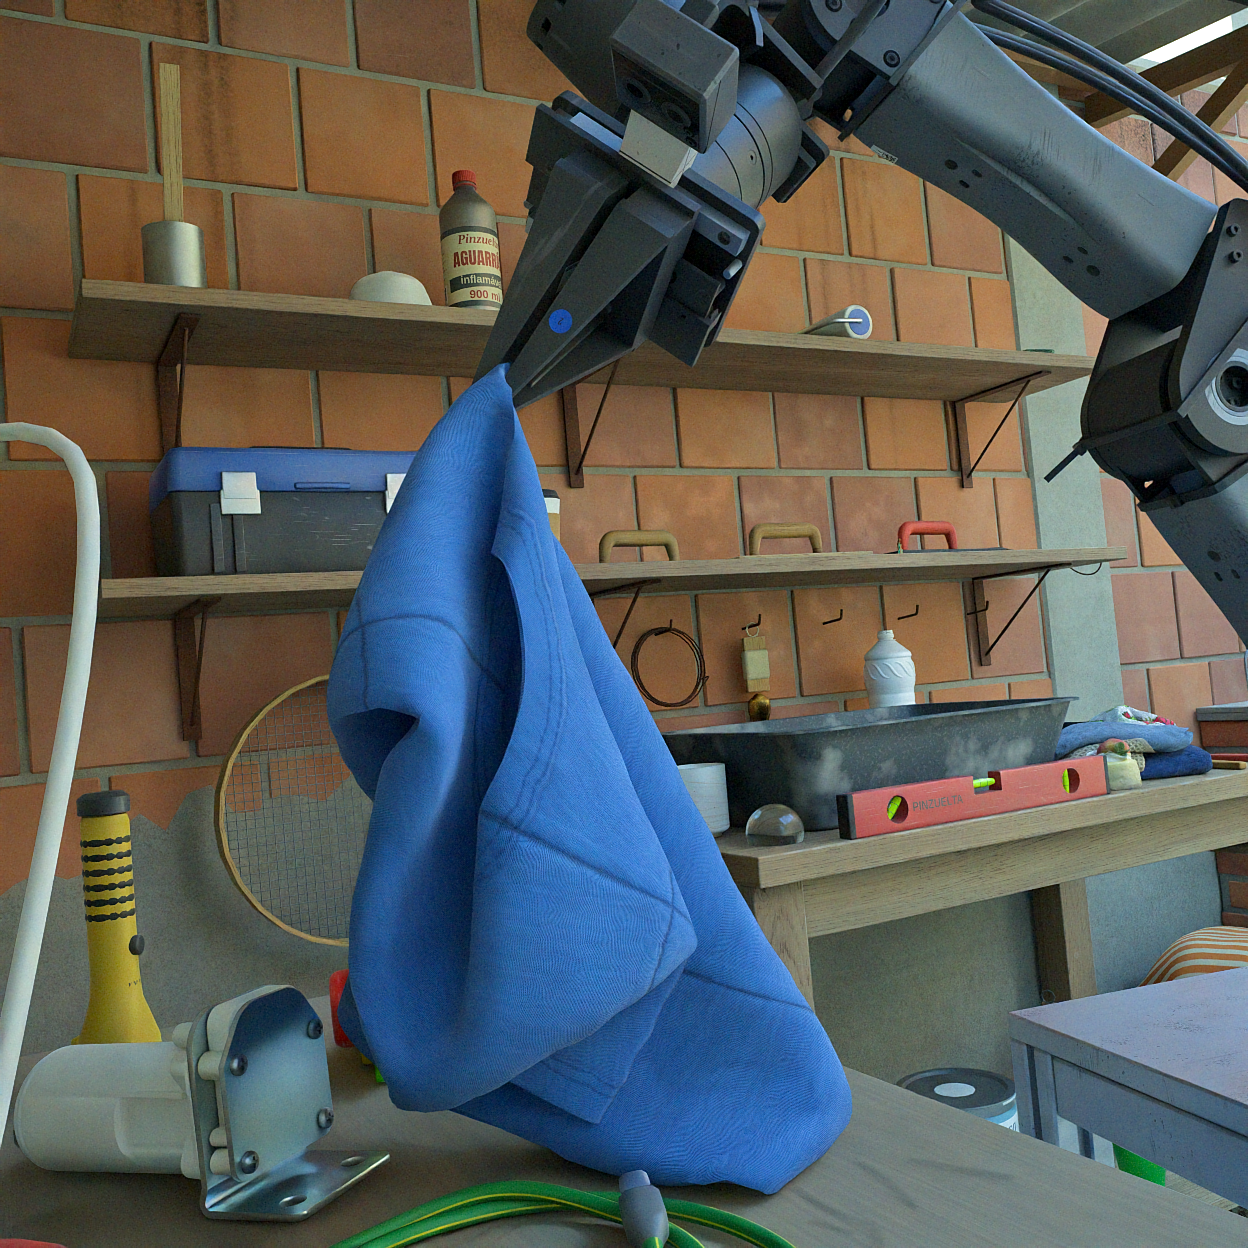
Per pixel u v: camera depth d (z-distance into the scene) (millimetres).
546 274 470
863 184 2239
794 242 2152
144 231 1484
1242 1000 744
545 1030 403
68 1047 530
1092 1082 690
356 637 405
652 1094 464
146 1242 446
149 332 1482
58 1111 498
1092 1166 439
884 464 2203
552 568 443
